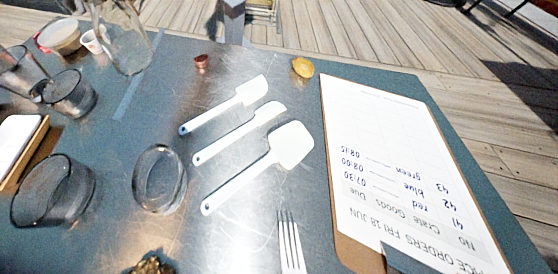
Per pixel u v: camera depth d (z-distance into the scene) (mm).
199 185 339
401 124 384
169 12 2054
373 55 1448
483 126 1047
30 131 387
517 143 979
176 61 553
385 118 395
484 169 913
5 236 308
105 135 414
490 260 255
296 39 1628
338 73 485
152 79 512
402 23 1678
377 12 1811
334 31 1666
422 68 1337
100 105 467
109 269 275
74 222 315
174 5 2147
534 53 1361
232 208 313
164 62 553
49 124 431
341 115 405
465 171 327
